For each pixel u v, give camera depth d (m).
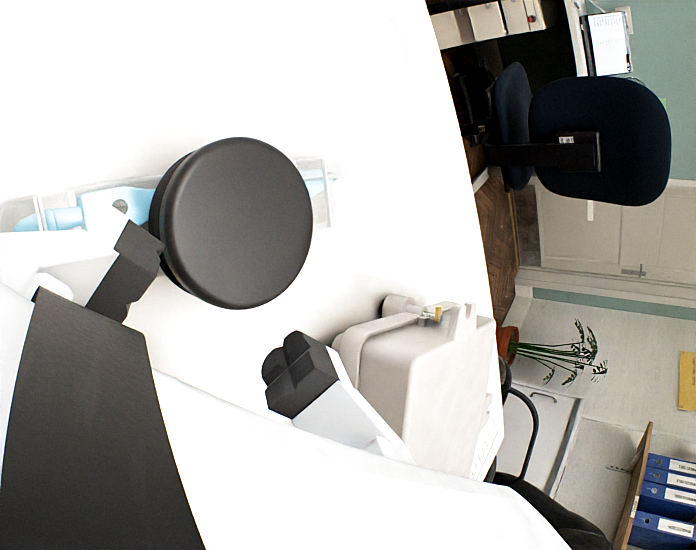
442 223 0.316
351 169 0.221
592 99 0.901
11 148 0.091
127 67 0.117
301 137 0.189
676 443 1.507
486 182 2.272
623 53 1.286
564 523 0.925
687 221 1.900
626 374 2.021
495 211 2.442
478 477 0.521
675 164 1.664
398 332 0.214
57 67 0.097
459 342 0.212
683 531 0.967
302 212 0.141
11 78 0.086
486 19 1.215
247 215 0.122
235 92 0.155
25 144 0.094
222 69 0.148
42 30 0.089
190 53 0.136
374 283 0.250
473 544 0.051
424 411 0.189
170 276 0.123
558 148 1.016
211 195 0.111
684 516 1.082
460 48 1.879
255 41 0.158
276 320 0.189
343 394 0.088
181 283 0.112
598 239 2.435
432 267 0.310
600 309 2.556
